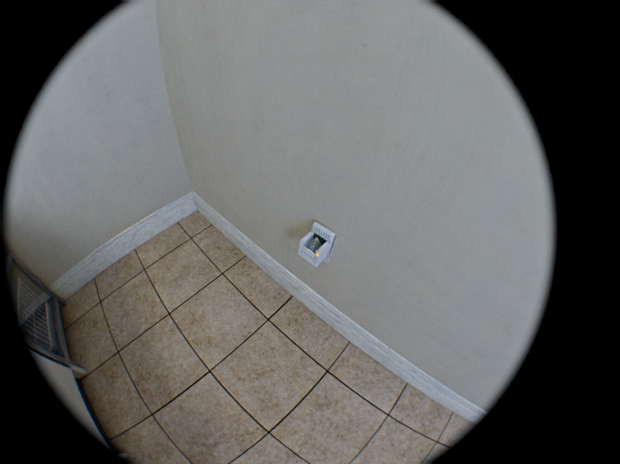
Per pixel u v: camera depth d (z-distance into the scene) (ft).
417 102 0.659
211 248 3.310
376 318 1.714
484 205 0.643
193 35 1.284
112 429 1.156
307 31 0.762
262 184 1.892
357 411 1.657
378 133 0.888
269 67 1.074
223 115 1.710
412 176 0.878
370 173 1.054
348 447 1.345
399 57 0.583
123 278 2.791
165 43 1.632
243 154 1.840
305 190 1.523
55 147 1.438
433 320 1.193
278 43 0.915
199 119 2.064
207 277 2.922
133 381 1.739
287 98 1.144
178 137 2.830
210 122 1.935
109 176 2.312
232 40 1.093
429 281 1.091
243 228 2.812
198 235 3.505
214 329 2.380
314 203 1.531
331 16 0.628
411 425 1.394
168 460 1.089
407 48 0.531
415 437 1.254
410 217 1.003
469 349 0.993
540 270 0.439
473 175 0.631
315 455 1.311
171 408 1.605
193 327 2.374
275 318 2.522
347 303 1.943
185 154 2.976
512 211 0.529
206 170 2.681
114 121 1.962
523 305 0.560
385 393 1.767
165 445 1.238
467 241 0.787
